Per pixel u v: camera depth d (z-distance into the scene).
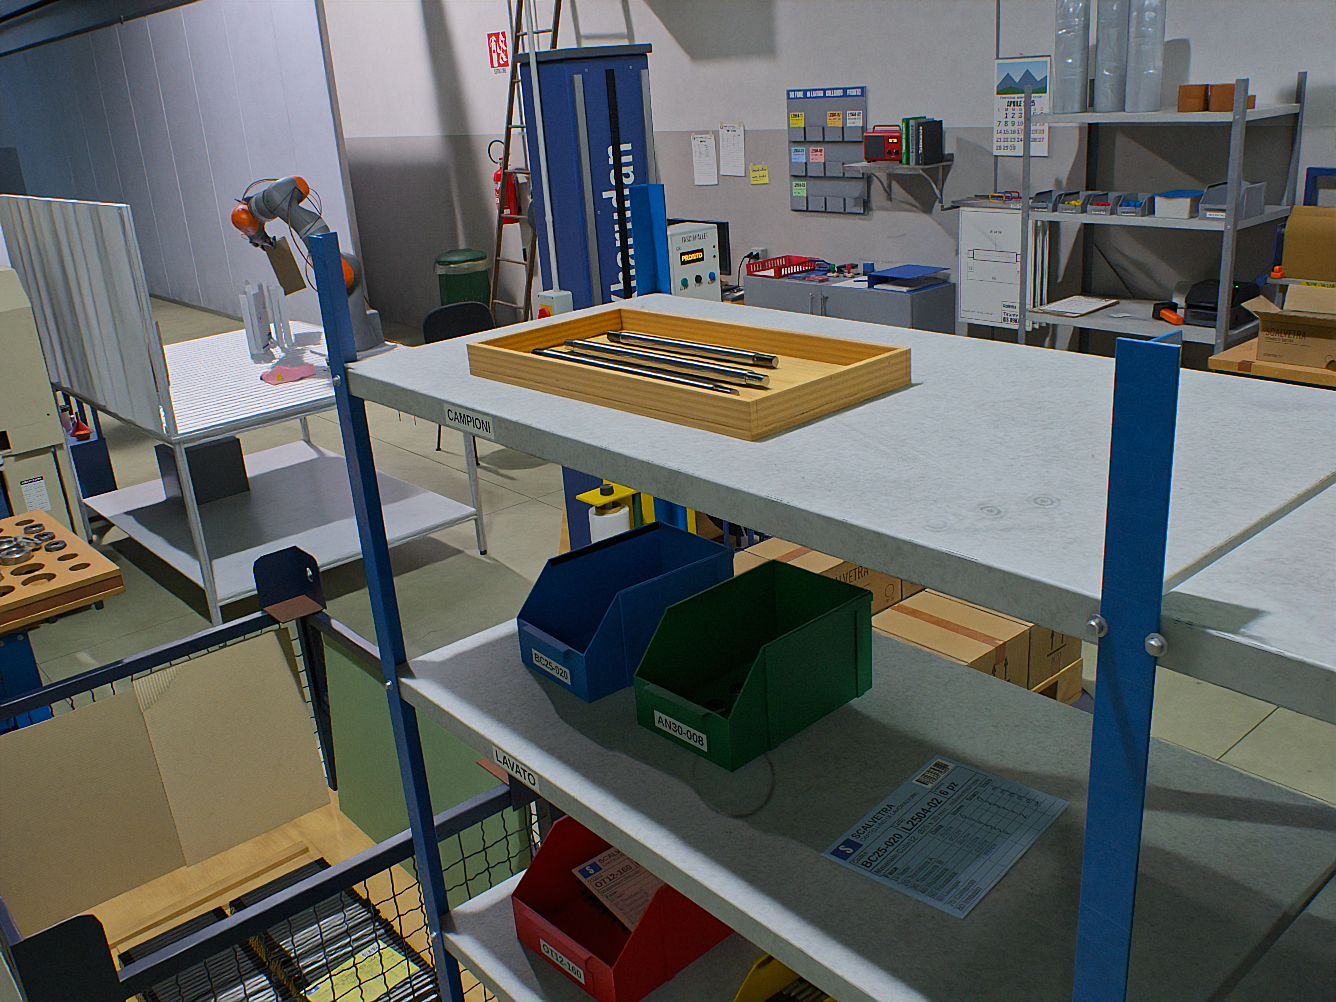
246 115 10.250
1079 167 5.398
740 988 1.421
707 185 7.312
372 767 3.086
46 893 2.910
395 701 1.512
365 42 10.019
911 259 6.279
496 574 5.230
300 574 3.246
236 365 5.463
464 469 6.681
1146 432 0.611
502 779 2.330
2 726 2.992
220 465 5.743
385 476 5.924
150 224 13.041
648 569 1.602
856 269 6.588
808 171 6.625
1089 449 0.904
